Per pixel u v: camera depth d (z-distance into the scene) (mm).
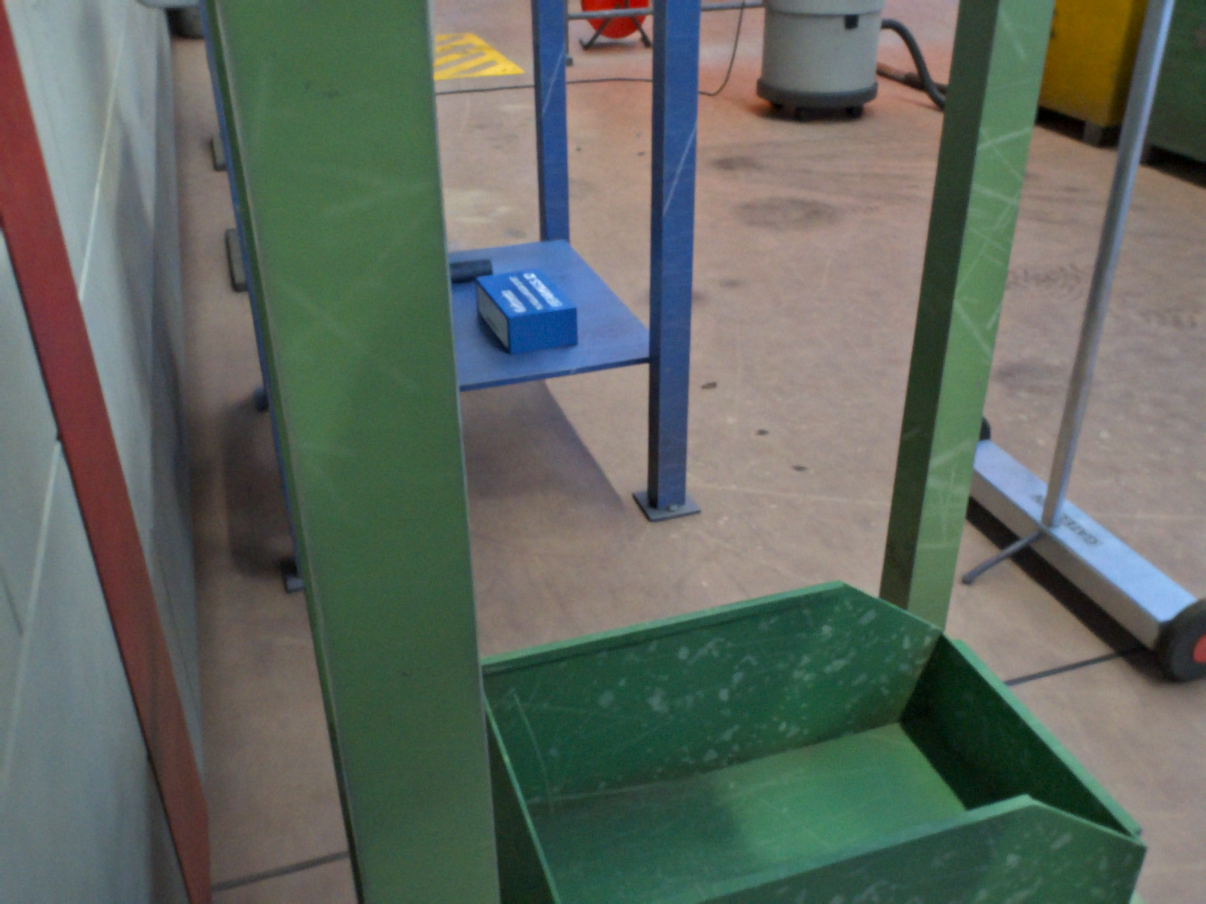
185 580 1268
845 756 829
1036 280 2215
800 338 1990
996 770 788
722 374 1869
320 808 1073
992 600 1340
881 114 3373
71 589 623
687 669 763
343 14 225
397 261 252
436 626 302
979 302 770
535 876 591
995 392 1804
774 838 765
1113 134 3028
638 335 1492
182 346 1937
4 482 513
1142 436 1676
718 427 1713
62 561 612
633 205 2646
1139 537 1450
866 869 578
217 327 2056
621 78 3806
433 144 243
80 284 861
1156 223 2500
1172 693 1199
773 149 3051
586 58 4136
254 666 1250
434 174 246
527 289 1500
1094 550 1318
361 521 280
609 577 1386
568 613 1326
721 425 1718
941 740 842
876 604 791
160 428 1286
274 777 1108
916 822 775
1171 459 1618
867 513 1504
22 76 744
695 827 773
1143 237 2423
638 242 2426
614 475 1594
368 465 274
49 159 815
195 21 4510
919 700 855
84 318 833
